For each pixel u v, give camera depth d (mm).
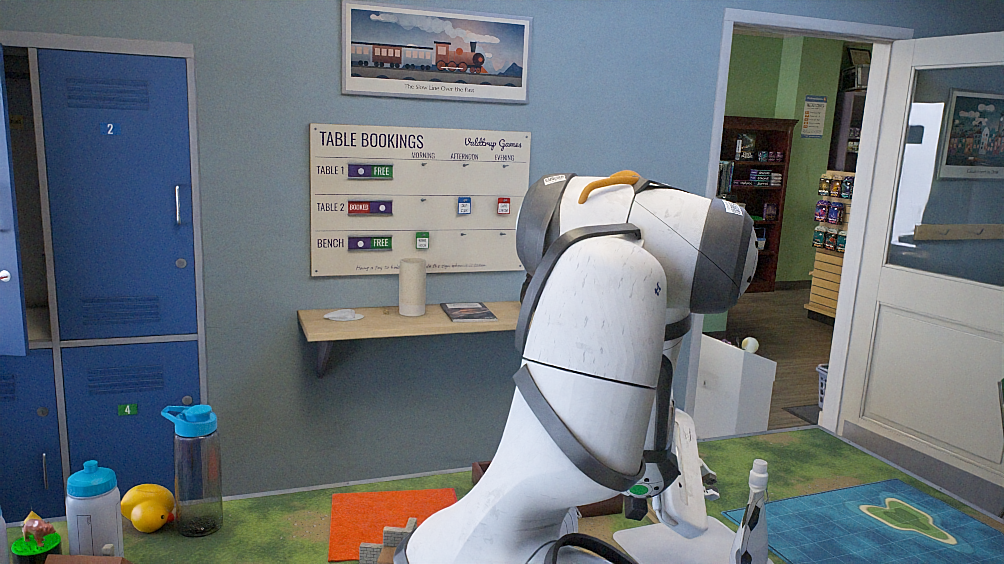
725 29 3231
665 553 1311
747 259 641
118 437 2301
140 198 2184
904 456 3633
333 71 2729
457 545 596
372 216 2865
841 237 6455
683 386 3566
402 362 3054
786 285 8207
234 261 2747
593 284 575
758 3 3276
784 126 7682
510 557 584
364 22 2716
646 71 3159
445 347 3105
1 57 1884
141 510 1289
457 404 3178
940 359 3453
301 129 2732
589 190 663
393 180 2865
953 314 3381
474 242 3030
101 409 2267
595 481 560
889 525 1438
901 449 3645
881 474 1662
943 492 1587
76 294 2179
